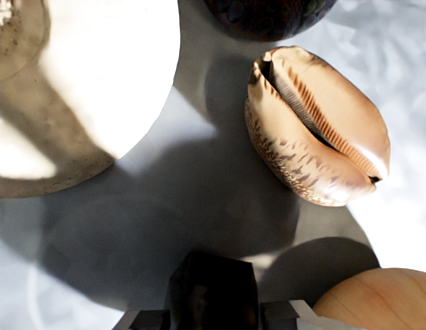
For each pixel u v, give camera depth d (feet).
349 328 0.242
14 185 0.341
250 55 0.490
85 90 0.327
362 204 0.519
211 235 0.469
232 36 0.485
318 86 0.374
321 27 0.515
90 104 0.333
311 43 0.511
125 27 0.335
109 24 0.325
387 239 0.526
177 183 0.461
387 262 0.525
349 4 0.527
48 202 0.427
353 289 0.385
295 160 0.366
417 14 0.553
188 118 0.468
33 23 0.325
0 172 0.328
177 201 0.461
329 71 0.379
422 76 0.550
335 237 0.508
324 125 0.382
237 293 0.326
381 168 0.404
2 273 0.413
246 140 0.484
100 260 0.437
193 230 0.464
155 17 0.358
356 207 0.517
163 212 0.456
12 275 0.415
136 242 0.447
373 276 0.396
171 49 0.382
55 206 0.428
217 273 0.366
